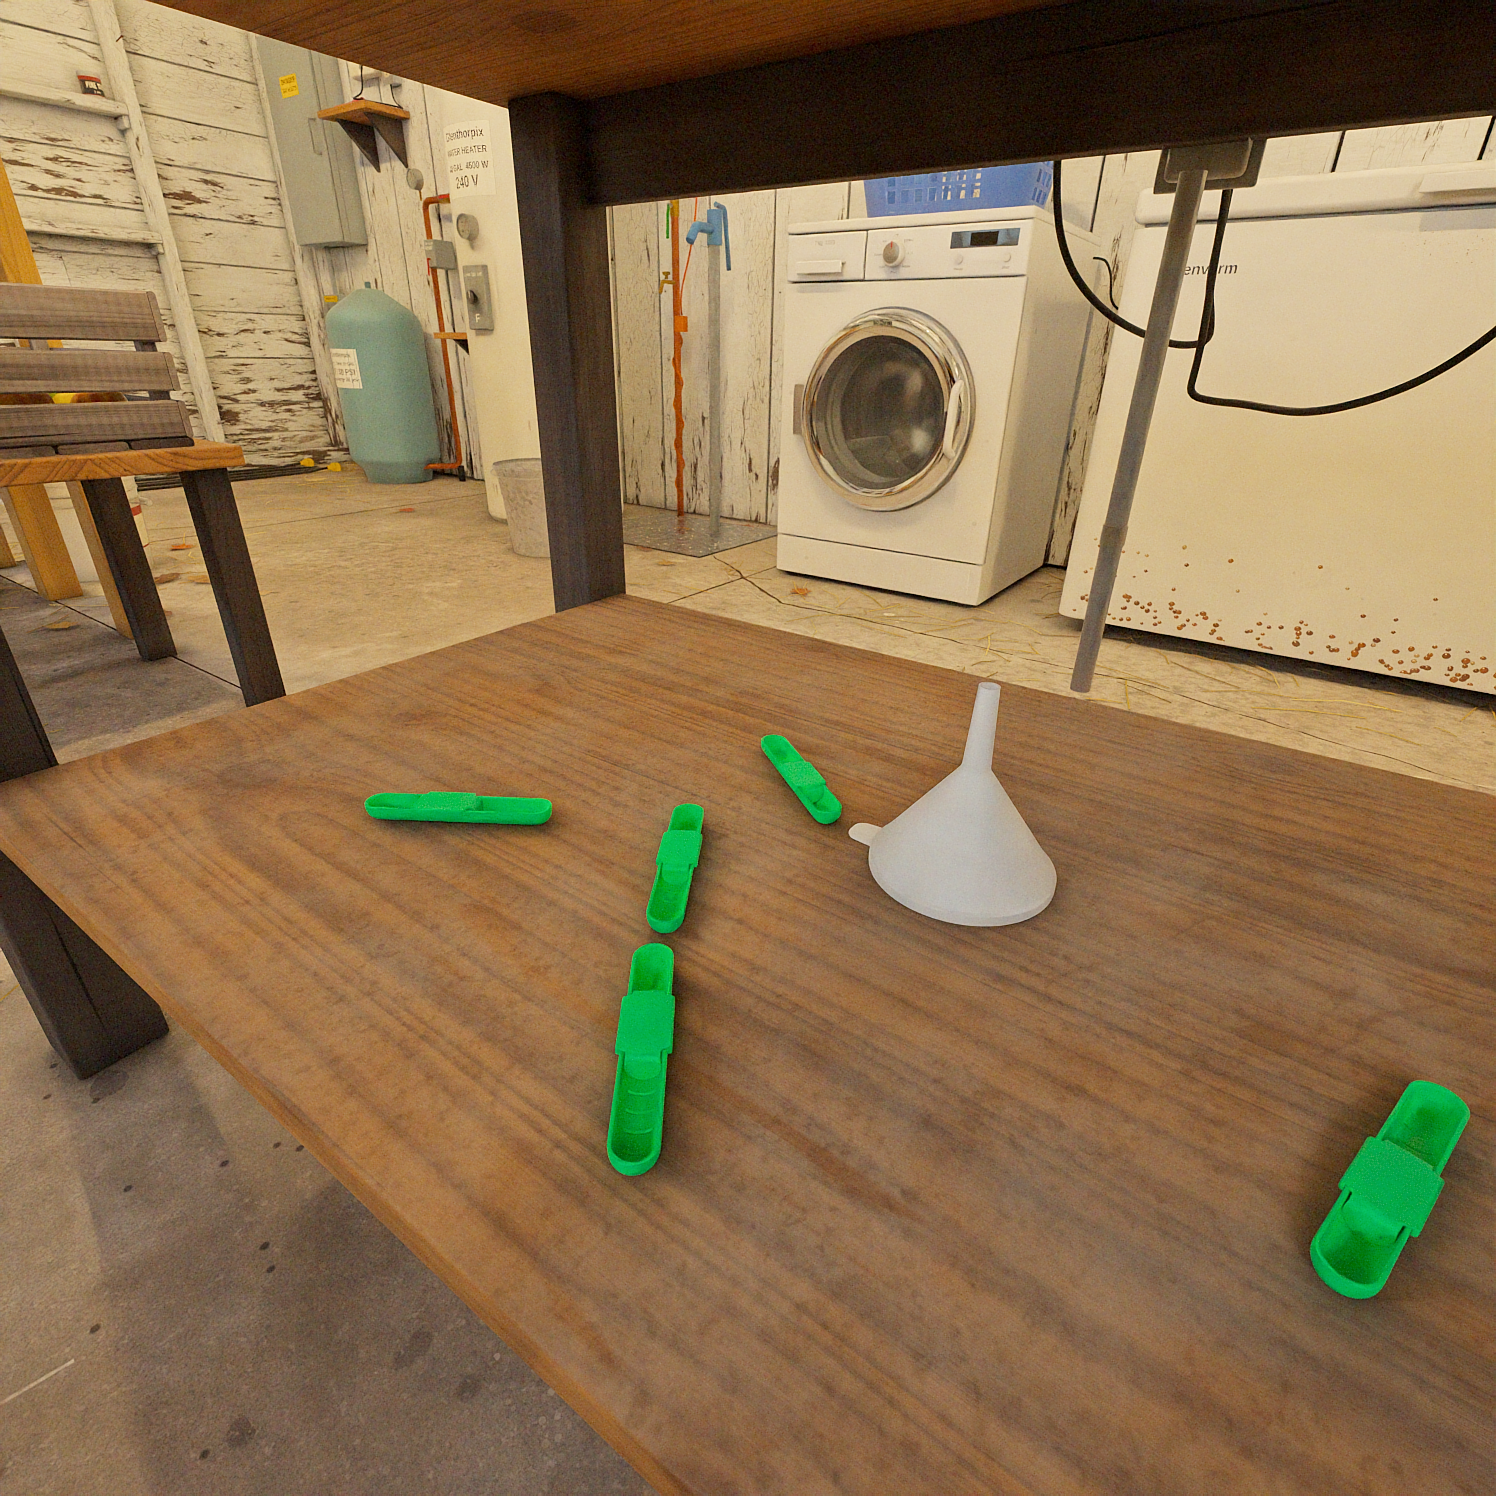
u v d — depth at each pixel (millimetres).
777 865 504
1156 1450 237
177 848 508
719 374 2570
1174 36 544
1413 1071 366
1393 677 1629
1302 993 410
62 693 1427
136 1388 483
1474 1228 300
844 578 2169
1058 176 670
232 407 3878
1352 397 1409
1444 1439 241
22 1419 468
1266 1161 324
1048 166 1780
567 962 420
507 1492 442
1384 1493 229
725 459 2955
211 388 3703
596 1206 301
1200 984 415
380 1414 473
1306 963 431
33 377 1016
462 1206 300
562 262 854
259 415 3983
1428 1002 406
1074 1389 251
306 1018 382
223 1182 602
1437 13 474
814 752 648
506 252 2447
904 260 1785
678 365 2836
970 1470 232
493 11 606
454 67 730
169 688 1455
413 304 3615
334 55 706
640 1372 252
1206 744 676
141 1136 635
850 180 708
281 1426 467
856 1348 260
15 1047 712
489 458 2791
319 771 602
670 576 2244
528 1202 302
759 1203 303
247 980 404
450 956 423
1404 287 1322
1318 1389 252
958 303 1757
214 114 3517
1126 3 552
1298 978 420
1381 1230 289
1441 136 1662
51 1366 492
